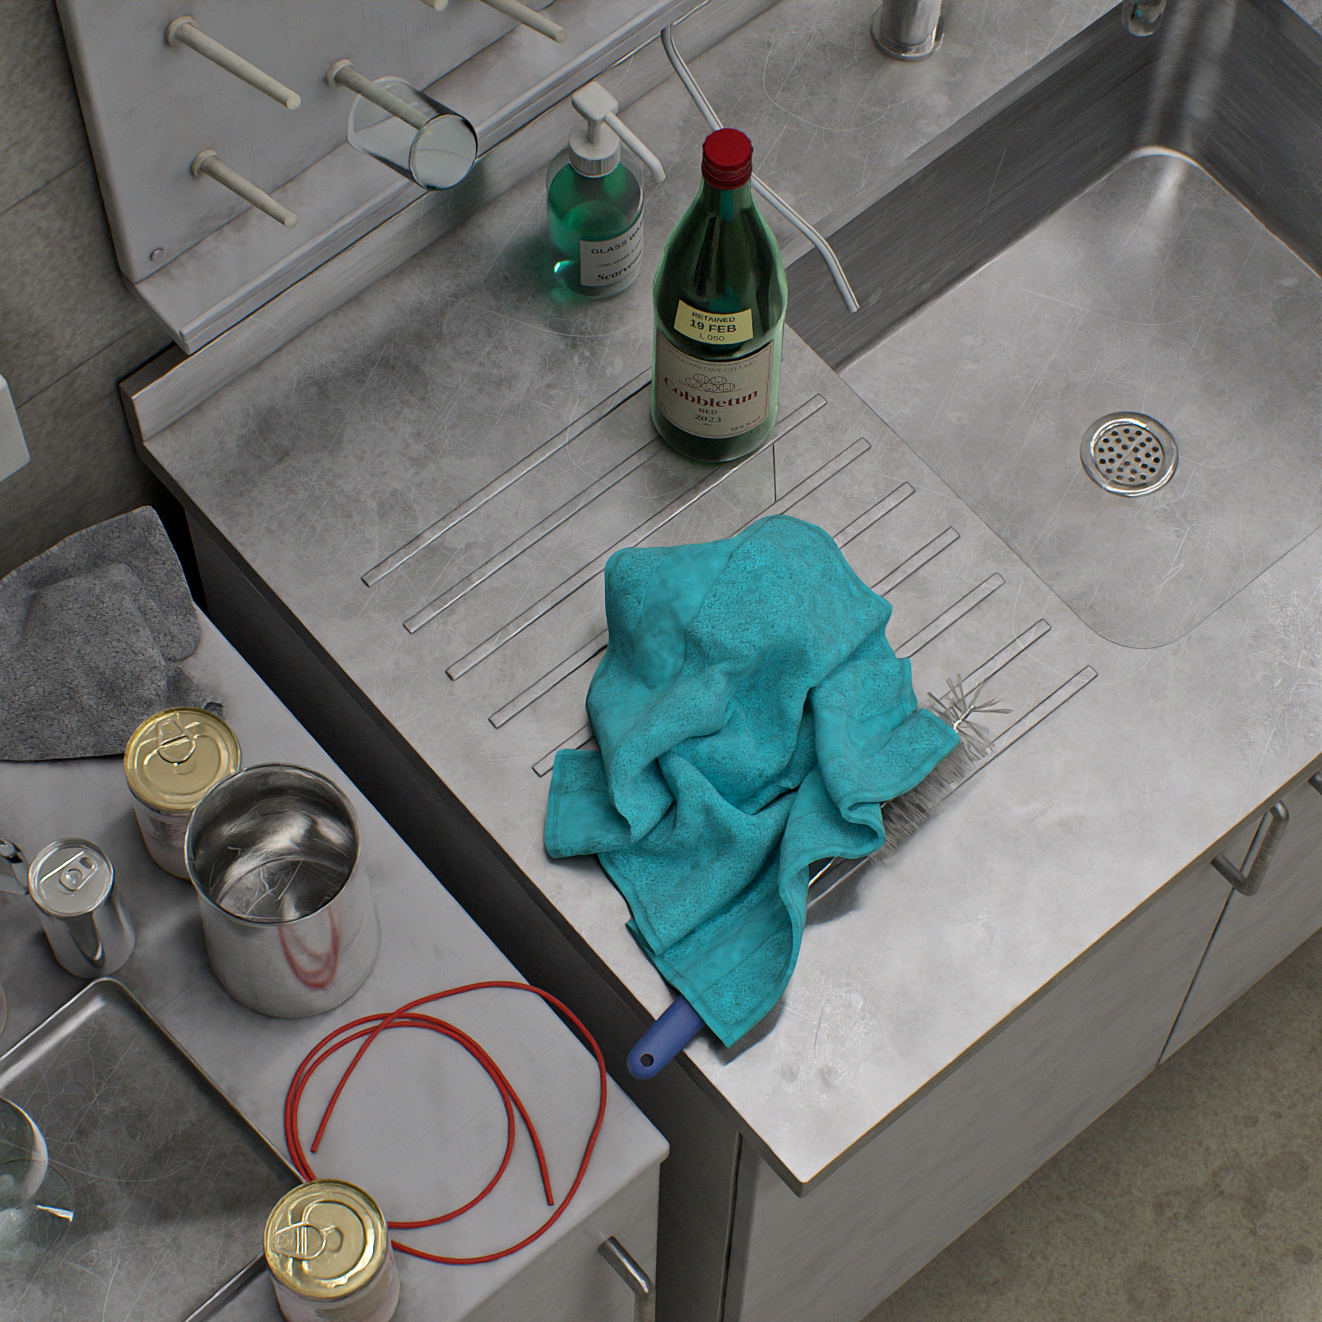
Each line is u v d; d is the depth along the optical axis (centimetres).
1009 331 265.0
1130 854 220.0
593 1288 229.7
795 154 243.1
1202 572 256.1
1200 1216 302.7
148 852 221.6
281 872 221.2
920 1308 298.6
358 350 235.4
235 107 209.0
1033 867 219.5
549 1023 217.3
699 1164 229.0
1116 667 225.8
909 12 242.3
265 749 225.3
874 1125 211.8
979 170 254.1
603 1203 212.7
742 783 217.9
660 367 224.2
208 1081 213.0
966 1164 267.7
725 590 216.3
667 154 242.9
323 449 232.0
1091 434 260.9
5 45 192.4
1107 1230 302.0
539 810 220.6
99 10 192.2
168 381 228.1
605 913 217.6
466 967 218.8
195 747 213.6
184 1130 213.5
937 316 265.5
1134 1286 299.8
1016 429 261.2
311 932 206.2
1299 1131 306.2
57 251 211.3
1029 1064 255.3
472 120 222.2
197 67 203.1
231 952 209.8
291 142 216.4
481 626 226.3
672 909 215.4
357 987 217.3
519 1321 222.0
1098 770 222.5
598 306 237.3
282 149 216.3
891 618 227.1
